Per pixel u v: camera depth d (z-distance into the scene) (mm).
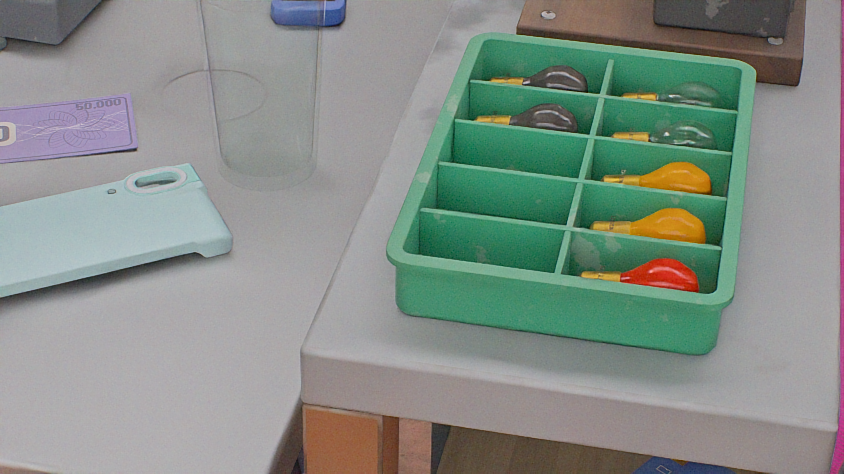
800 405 669
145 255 886
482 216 726
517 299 694
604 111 817
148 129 1010
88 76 1062
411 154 820
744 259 752
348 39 1109
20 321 853
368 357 691
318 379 701
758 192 798
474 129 792
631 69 847
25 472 768
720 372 686
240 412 798
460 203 770
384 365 689
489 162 801
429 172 747
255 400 806
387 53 1094
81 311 861
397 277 705
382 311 716
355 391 700
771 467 676
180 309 864
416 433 1940
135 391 810
